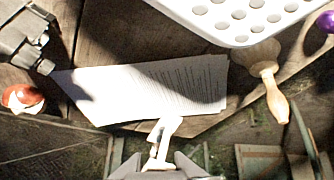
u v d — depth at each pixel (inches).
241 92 17.86
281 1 5.09
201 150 119.53
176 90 16.76
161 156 8.11
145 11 10.70
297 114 71.61
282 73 15.43
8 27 8.11
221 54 13.72
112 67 14.22
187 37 12.42
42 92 17.22
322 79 64.43
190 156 117.20
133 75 15.02
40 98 16.51
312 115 89.51
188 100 18.14
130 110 19.06
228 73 15.53
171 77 15.28
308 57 13.70
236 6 5.35
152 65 14.10
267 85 11.14
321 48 12.81
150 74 14.95
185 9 5.49
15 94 15.13
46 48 12.93
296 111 72.49
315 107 82.37
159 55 13.84
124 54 13.71
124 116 19.77
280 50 13.21
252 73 12.32
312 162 59.16
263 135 110.86
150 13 10.82
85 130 94.45
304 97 74.79
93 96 17.13
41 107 16.87
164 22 11.39
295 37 12.09
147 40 12.63
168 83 15.92
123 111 19.11
